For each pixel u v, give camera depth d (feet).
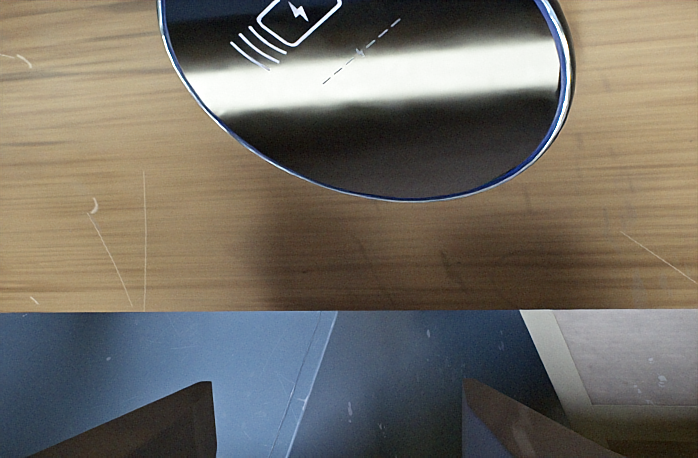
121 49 1.128
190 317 2.866
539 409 3.875
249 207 1.245
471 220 1.175
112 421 0.497
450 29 0.980
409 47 1.005
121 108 1.186
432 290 1.267
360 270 1.273
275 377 2.666
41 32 1.138
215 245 1.305
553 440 0.456
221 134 1.177
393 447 2.949
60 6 1.108
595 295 1.208
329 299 1.323
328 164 1.131
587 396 3.463
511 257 1.199
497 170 1.081
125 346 2.875
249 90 1.088
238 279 1.338
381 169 1.118
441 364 3.213
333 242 1.251
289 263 1.295
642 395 3.402
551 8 0.943
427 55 1.006
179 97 1.155
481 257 1.210
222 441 2.601
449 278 1.246
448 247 1.212
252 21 1.028
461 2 0.958
